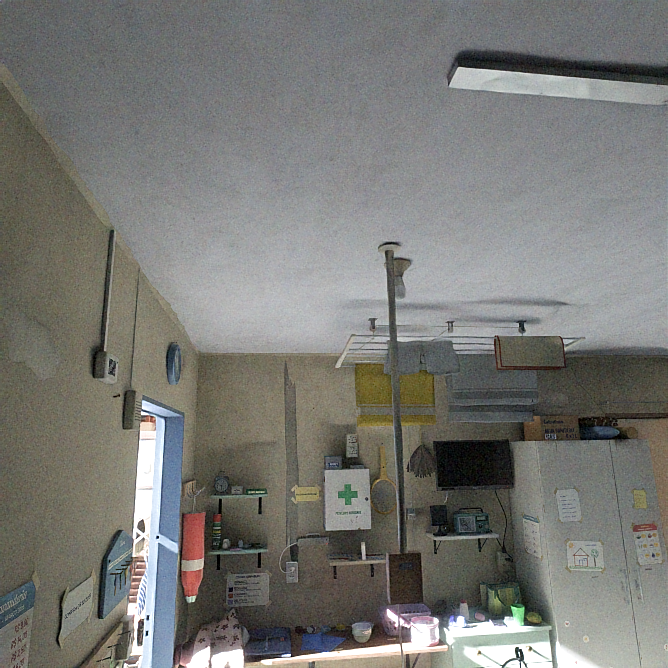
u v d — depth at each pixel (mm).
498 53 854
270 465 3331
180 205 1366
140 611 2675
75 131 1040
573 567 3005
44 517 1068
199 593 3102
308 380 3494
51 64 859
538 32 812
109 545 1515
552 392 3725
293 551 3227
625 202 1393
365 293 2173
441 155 1151
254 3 750
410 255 1758
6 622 907
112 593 1500
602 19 790
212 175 1216
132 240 1585
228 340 3053
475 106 985
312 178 1241
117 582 1483
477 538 3409
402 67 879
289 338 3038
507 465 3396
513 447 3445
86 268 1298
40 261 1034
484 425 3594
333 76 897
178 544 2717
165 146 1096
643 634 2975
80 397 1268
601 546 3058
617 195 1350
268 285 2046
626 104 992
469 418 2624
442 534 3235
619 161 1192
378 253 1734
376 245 1664
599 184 1292
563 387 3746
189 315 2483
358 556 3182
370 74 894
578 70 888
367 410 2704
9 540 923
